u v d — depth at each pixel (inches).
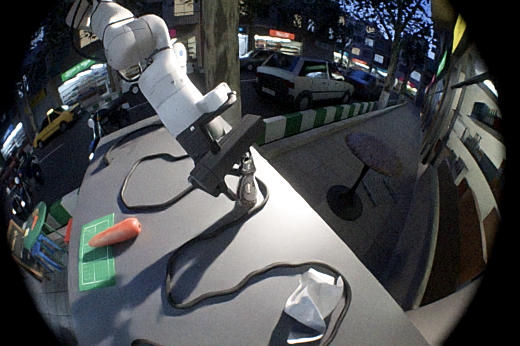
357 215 57.88
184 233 10.77
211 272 8.82
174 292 7.39
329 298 6.38
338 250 9.86
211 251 9.95
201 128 6.40
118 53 4.48
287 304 7.02
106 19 3.53
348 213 58.65
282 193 14.09
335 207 61.49
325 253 9.80
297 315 5.90
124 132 22.79
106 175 14.56
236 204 13.08
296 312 5.95
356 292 7.17
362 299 6.65
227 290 7.74
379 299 6.20
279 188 14.52
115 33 3.78
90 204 11.05
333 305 6.10
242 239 10.79
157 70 6.08
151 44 5.85
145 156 16.92
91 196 11.85
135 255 8.69
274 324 6.35
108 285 6.09
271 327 6.21
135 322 4.94
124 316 4.93
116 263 7.72
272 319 6.61
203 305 7.07
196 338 5.30
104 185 13.34
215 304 7.22
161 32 5.68
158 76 6.22
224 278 8.59
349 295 6.91
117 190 13.08
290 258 9.71
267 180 15.23
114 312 4.80
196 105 7.79
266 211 12.65
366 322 5.21
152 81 6.21
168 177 15.01
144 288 7.04
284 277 8.71
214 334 5.70
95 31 3.92
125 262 8.03
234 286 8.05
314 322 5.30
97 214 10.43
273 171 16.19
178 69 6.97
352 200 60.09
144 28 4.82
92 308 4.03
